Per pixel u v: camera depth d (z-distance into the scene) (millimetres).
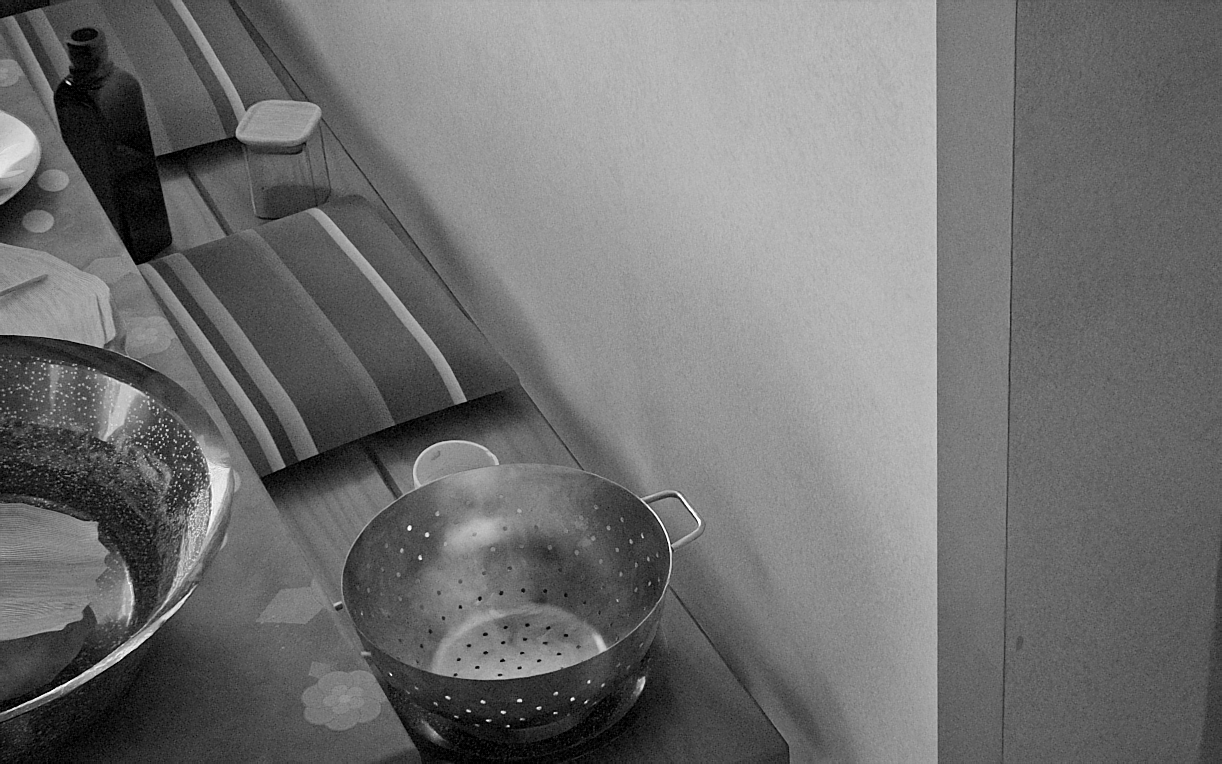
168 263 2488
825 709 1991
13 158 2115
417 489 2078
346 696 1629
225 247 2499
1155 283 1536
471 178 2421
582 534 2103
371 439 2331
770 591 2022
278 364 2348
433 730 2039
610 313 2170
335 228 2512
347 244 2488
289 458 2278
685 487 2132
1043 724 1709
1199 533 1672
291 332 2379
